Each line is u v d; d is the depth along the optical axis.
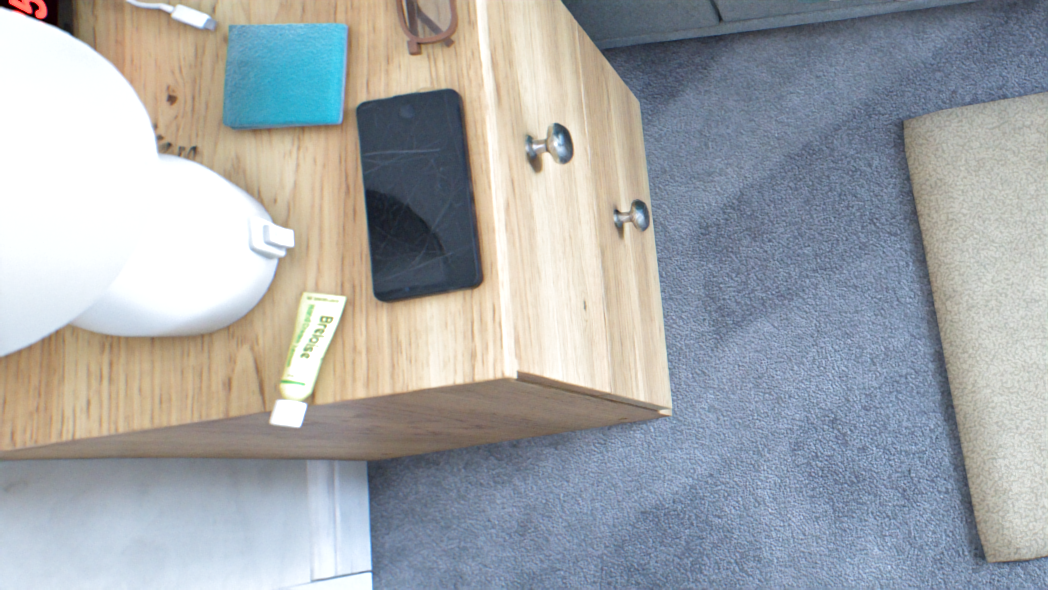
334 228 0.727
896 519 1.229
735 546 1.223
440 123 0.732
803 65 1.335
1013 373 1.253
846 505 1.232
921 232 1.288
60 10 0.736
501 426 1.071
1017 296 1.271
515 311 0.748
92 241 0.525
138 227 0.543
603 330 0.956
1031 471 1.231
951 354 1.256
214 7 0.757
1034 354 1.257
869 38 1.343
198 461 0.981
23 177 0.494
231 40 0.741
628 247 1.089
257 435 0.858
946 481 1.238
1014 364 1.255
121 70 0.747
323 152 0.737
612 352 0.974
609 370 0.960
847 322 1.273
